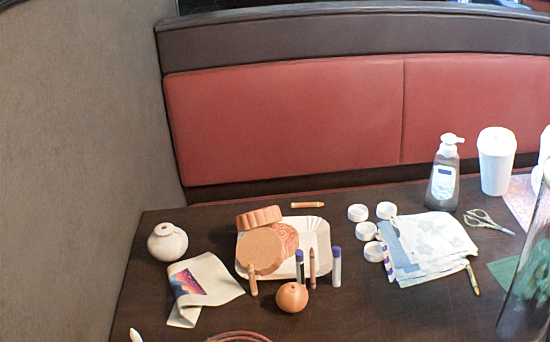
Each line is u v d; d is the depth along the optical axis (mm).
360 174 1538
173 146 1402
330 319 677
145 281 772
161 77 1290
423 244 788
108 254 727
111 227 761
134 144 963
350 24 1244
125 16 920
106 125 782
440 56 1293
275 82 1284
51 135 543
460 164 1556
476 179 993
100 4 746
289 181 1527
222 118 1323
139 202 962
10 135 426
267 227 783
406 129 1399
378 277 749
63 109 587
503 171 878
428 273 735
